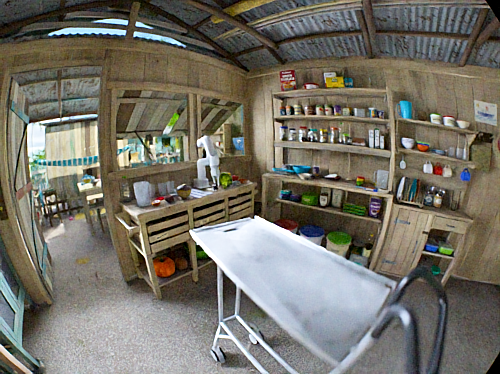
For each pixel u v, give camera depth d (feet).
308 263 1.815
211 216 5.799
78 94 7.880
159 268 4.992
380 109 4.350
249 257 2.075
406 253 3.356
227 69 7.127
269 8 3.978
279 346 3.006
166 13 4.543
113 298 4.528
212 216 5.828
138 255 5.819
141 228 4.274
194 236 2.558
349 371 1.678
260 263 1.940
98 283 5.071
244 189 6.739
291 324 1.063
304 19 3.928
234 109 8.593
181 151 17.619
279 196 8.144
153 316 4.096
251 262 1.974
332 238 5.543
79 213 11.666
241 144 12.271
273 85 7.370
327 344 0.779
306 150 7.017
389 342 1.821
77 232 8.690
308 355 2.527
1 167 2.371
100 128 4.395
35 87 4.795
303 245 2.203
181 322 3.981
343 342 0.740
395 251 3.691
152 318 4.016
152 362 2.596
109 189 4.944
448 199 2.625
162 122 7.314
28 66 2.271
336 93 5.158
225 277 5.946
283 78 6.396
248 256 2.097
